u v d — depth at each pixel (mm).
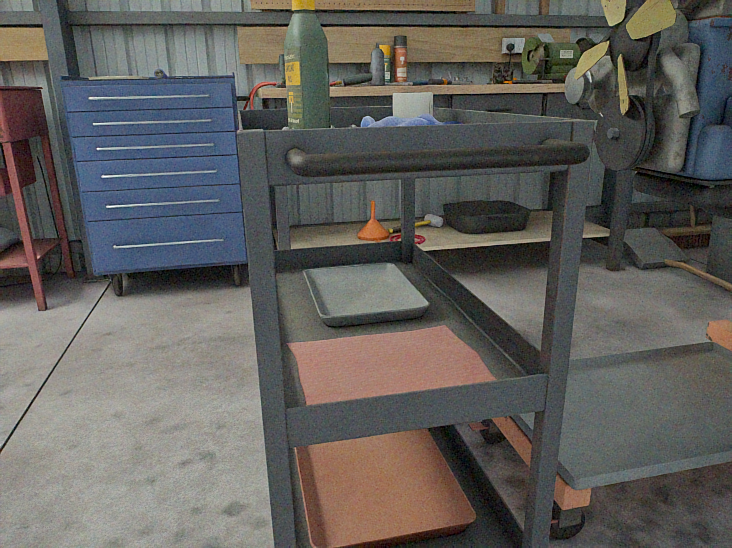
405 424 743
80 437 1521
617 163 1095
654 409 1319
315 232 2895
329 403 708
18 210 2276
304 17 952
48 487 1327
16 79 2630
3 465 1408
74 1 2585
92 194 2324
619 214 2706
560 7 3100
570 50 2742
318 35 948
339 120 1325
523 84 2371
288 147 599
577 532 1148
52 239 2749
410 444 1262
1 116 2155
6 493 1308
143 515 1235
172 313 2369
